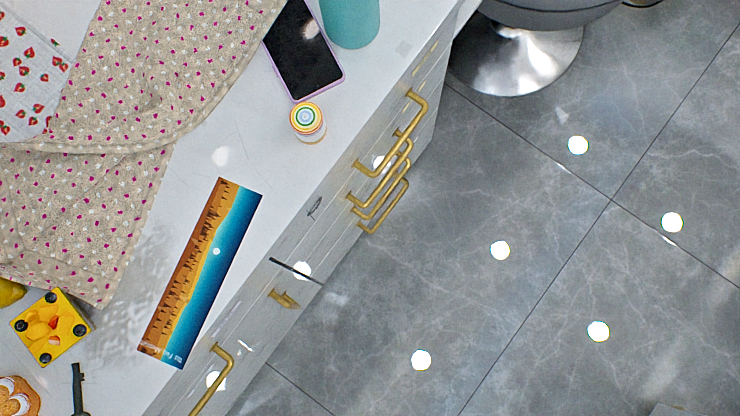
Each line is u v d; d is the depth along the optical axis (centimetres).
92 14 98.0
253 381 179.5
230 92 96.3
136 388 91.3
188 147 95.4
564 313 180.8
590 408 177.6
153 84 93.3
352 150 100.7
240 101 96.1
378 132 109.2
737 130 186.5
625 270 182.0
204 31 96.6
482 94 188.7
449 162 186.3
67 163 93.8
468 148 186.8
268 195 94.4
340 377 179.3
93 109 95.2
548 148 186.5
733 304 180.6
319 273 153.5
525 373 178.9
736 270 181.7
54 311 86.0
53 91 96.5
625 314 180.6
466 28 188.6
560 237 183.4
